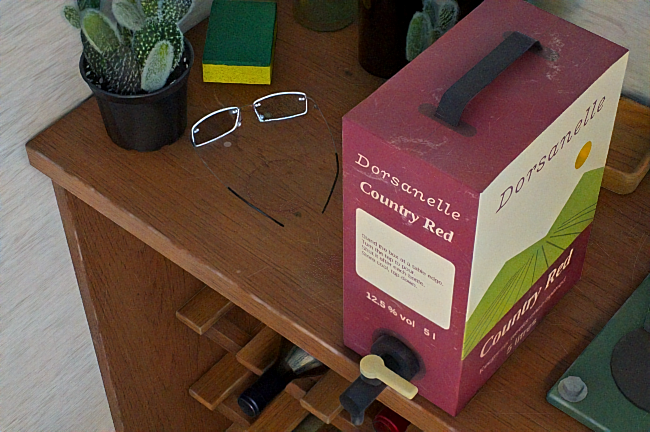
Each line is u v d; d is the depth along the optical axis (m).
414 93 0.859
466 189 0.800
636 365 0.998
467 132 0.831
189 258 1.112
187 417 1.713
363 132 0.839
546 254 0.966
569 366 1.018
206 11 1.355
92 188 1.167
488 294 0.902
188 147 1.204
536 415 0.985
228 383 1.678
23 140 1.221
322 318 1.056
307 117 1.231
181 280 1.526
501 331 0.971
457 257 0.851
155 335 1.540
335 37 1.317
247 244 1.115
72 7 1.108
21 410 1.441
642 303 1.047
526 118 0.840
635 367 0.996
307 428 2.004
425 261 0.879
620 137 1.196
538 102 0.851
